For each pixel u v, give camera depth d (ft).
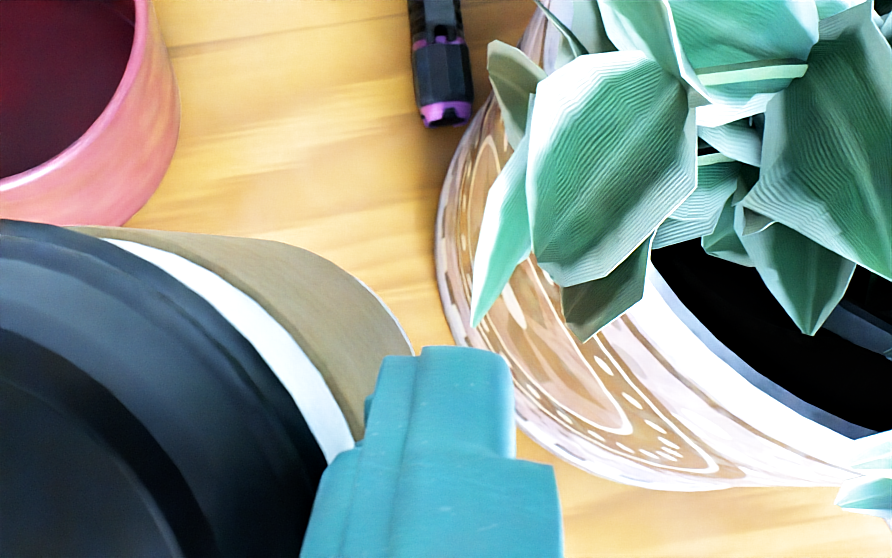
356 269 1.369
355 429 0.465
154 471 0.366
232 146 1.406
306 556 0.314
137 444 0.368
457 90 1.363
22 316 0.380
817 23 0.543
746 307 0.888
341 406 0.467
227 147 1.406
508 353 1.132
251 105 1.418
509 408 0.393
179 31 1.442
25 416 0.382
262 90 1.422
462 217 1.175
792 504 1.299
